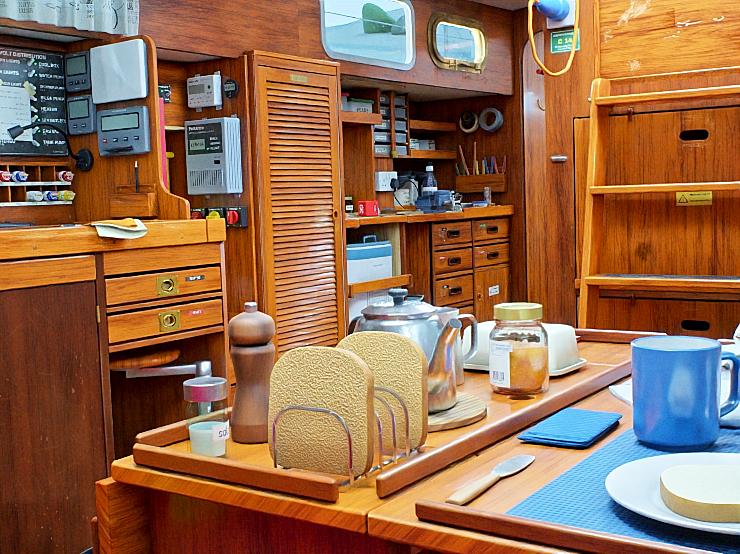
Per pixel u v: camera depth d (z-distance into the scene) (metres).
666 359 0.855
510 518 0.672
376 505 0.758
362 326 1.035
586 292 2.644
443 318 1.197
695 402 0.854
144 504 0.954
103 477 2.213
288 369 0.839
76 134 2.787
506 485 0.795
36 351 2.057
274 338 3.278
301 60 3.358
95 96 2.711
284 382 0.840
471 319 1.266
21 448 2.030
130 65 2.607
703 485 0.704
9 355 2.002
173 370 2.520
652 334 1.461
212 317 2.499
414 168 4.996
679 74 2.674
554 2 2.742
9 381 2.003
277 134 3.281
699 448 0.867
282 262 3.316
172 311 2.381
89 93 2.762
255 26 3.236
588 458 0.856
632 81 2.752
